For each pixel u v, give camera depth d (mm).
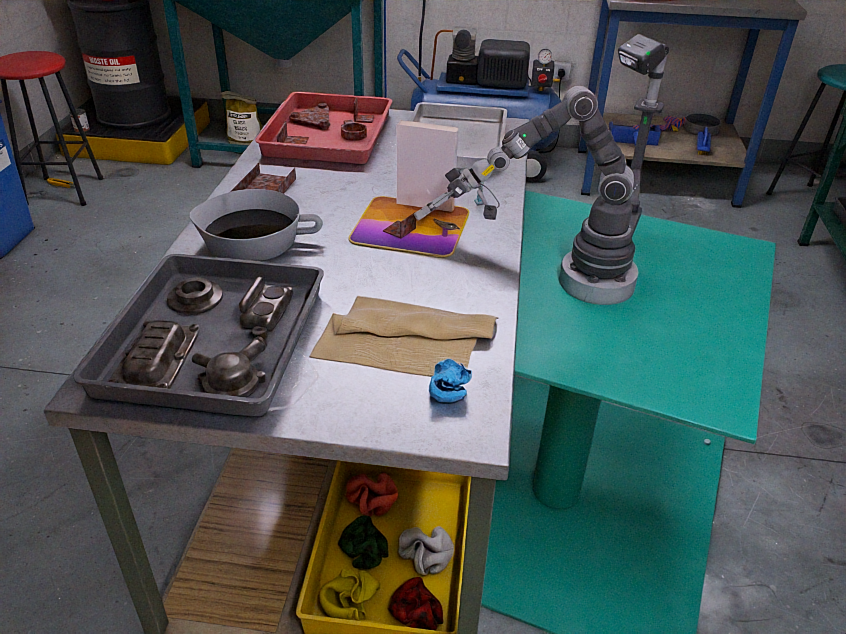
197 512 2075
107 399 1164
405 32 3821
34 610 1832
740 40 3620
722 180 3779
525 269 1752
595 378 1448
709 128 3660
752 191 3689
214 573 1672
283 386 1202
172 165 3800
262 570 1680
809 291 2999
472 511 1172
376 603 1619
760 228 3397
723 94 3782
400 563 1700
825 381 2564
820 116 3780
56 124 3250
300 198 1708
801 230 3390
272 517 1797
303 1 3213
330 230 1597
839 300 2953
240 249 1455
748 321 1605
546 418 1957
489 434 1125
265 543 1738
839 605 1883
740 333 1571
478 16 3724
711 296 1677
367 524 1760
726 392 1423
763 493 2167
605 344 1533
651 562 1957
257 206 1615
